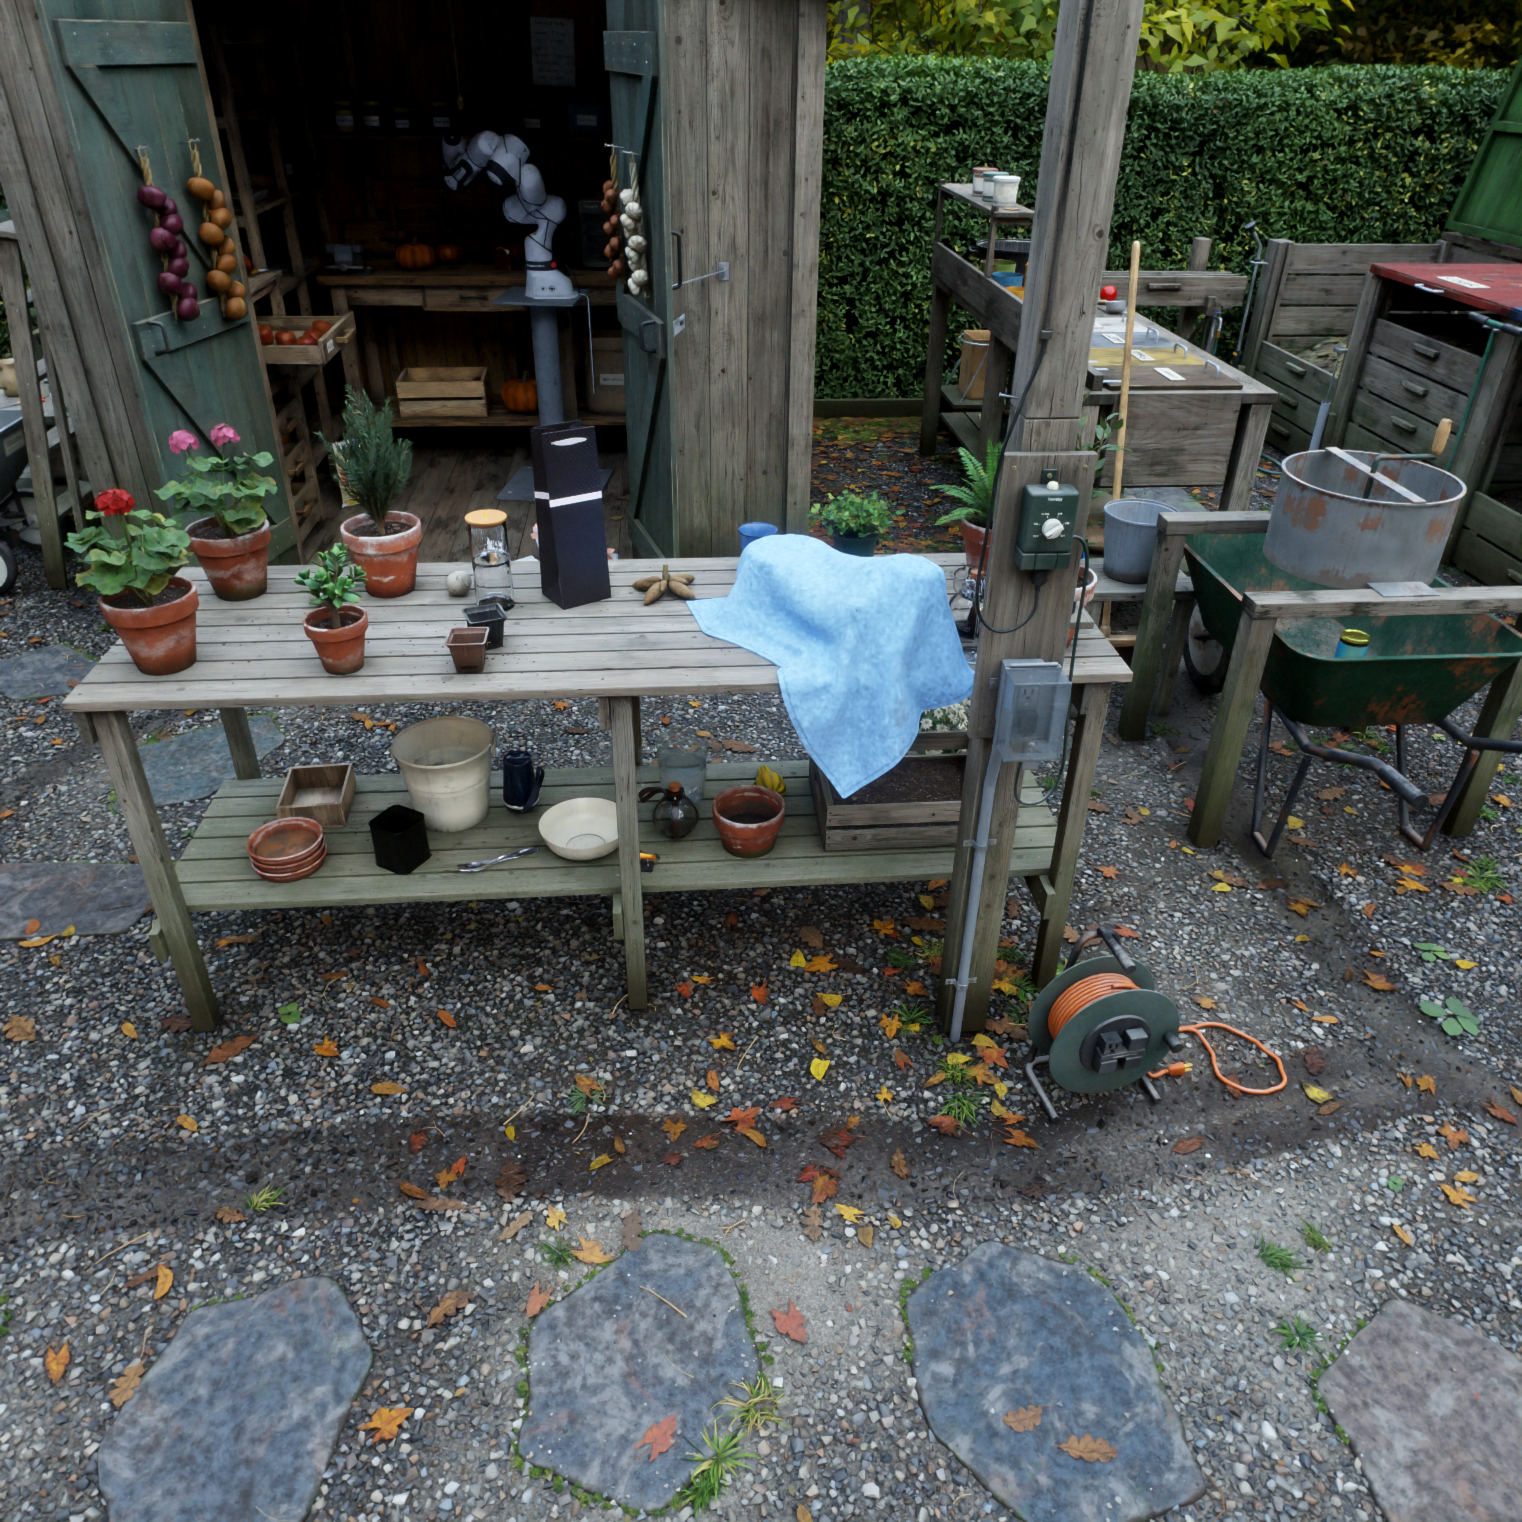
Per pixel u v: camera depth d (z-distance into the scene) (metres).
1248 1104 2.319
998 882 2.264
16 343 3.871
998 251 5.086
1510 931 2.791
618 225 3.561
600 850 2.415
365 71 5.184
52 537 4.218
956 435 5.482
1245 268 6.400
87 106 3.021
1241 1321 1.927
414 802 2.521
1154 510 3.495
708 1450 1.729
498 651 2.189
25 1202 2.081
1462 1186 2.165
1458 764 3.449
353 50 5.101
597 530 2.330
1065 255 1.667
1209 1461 1.736
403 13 5.085
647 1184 2.132
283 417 4.482
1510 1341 1.908
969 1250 2.029
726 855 2.491
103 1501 1.658
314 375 5.204
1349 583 2.829
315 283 5.616
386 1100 2.291
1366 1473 1.719
